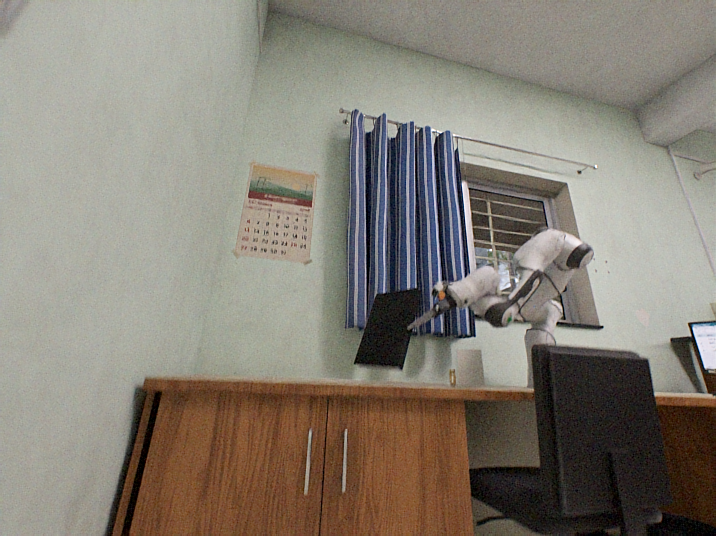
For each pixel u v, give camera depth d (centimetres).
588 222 210.3
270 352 136.8
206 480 73.3
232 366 131.5
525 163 214.6
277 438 79.4
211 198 122.3
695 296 211.5
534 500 88.9
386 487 81.6
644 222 223.9
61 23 40.8
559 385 83.4
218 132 121.1
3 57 33.7
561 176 218.9
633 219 222.1
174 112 78.7
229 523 71.7
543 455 81.3
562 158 225.5
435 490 84.2
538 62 230.2
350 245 147.2
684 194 245.7
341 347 144.7
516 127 224.6
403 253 149.8
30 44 36.7
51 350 46.0
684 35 208.3
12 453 41.1
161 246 80.5
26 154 37.9
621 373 90.9
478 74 234.1
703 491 131.3
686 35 208.3
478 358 135.2
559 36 212.3
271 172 165.7
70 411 52.0
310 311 146.7
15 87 35.5
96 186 51.8
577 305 200.0
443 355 155.2
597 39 213.1
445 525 82.0
